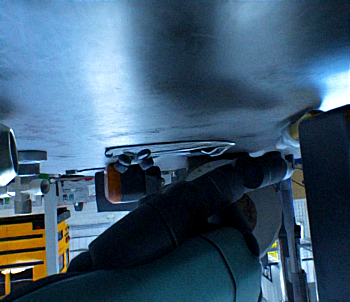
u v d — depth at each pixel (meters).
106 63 0.066
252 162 0.139
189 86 0.088
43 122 0.122
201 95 0.099
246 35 0.057
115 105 0.104
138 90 0.088
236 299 0.103
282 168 0.146
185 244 0.104
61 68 0.067
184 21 0.050
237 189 0.130
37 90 0.081
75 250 13.375
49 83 0.076
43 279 0.088
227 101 0.111
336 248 0.098
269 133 0.225
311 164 0.109
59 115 0.112
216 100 0.108
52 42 0.054
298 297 0.523
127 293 0.086
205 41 0.059
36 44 0.054
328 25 0.056
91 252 0.098
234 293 0.101
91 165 0.479
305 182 0.113
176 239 0.103
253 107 0.125
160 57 0.065
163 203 0.112
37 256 7.948
